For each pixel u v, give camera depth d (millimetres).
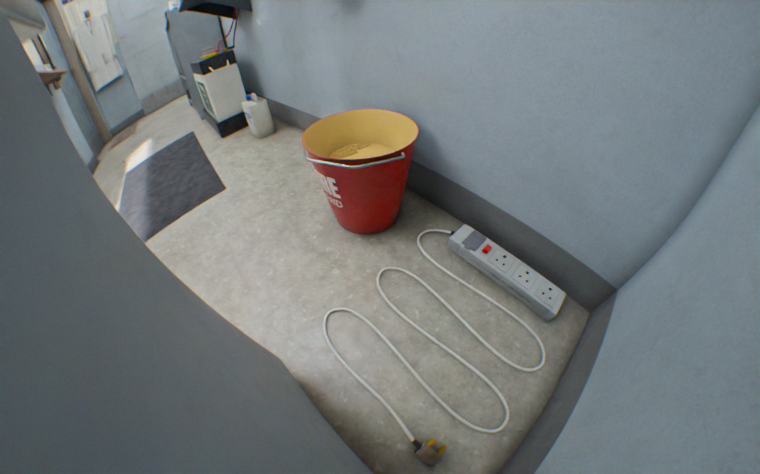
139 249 132
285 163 900
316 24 595
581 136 314
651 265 280
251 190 801
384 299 523
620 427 141
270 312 510
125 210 801
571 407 270
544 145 377
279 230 669
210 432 84
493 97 398
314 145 542
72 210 62
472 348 446
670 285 197
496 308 497
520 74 333
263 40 867
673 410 86
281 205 738
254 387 187
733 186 95
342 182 488
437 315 496
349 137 616
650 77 167
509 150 440
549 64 284
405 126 553
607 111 255
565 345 425
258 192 791
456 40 374
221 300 528
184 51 1045
